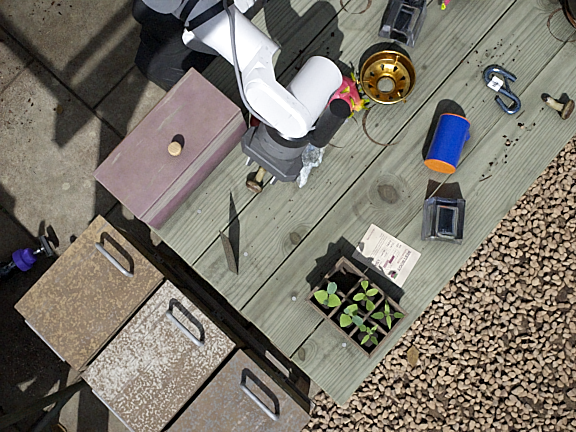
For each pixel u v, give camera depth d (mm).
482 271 1869
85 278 1236
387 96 1183
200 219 1181
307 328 1129
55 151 2043
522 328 1832
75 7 2132
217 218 1179
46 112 2070
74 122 2056
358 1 1235
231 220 1177
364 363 1110
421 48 1207
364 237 1148
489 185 1149
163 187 1064
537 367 1810
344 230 1156
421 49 1207
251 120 1153
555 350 1813
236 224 1174
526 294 1843
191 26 860
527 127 1163
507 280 1860
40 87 2088
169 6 816
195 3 844
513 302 1853
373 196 1163
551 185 1892
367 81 1167
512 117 1169
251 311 1142
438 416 1813
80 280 1236
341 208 1163
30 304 1235
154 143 1080
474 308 1862
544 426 1774
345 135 1188
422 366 1847
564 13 1197
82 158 2031
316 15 1237
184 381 1185
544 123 1162
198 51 1797
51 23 2125
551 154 1150
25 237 2002
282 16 1242
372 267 1137
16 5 2150
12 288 1969
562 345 1816
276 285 1147
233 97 1220
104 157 2025
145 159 1076
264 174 1187
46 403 1489
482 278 1864
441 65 1198
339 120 879
